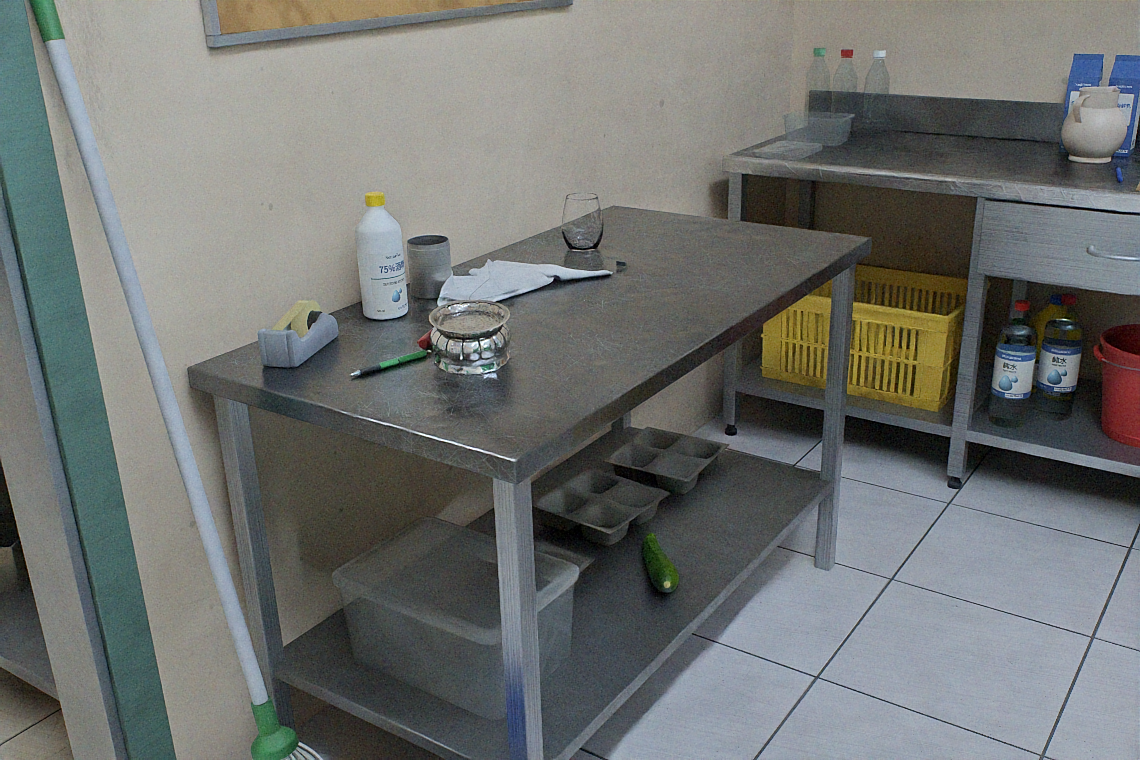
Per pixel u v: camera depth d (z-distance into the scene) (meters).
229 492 1.766
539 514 2.338
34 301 1.468
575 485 2.378
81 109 1.425
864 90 3.203
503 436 1.419
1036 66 2.927
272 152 1.766
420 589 2.083
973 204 3.135
